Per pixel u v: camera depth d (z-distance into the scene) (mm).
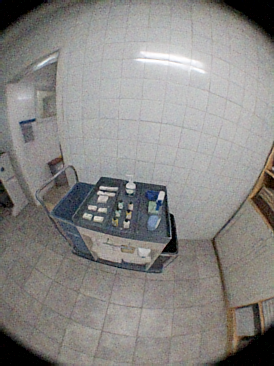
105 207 729
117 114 703
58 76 533
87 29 301
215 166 782
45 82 1156
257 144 579
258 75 271
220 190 890
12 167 1156
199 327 382
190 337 305
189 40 312
